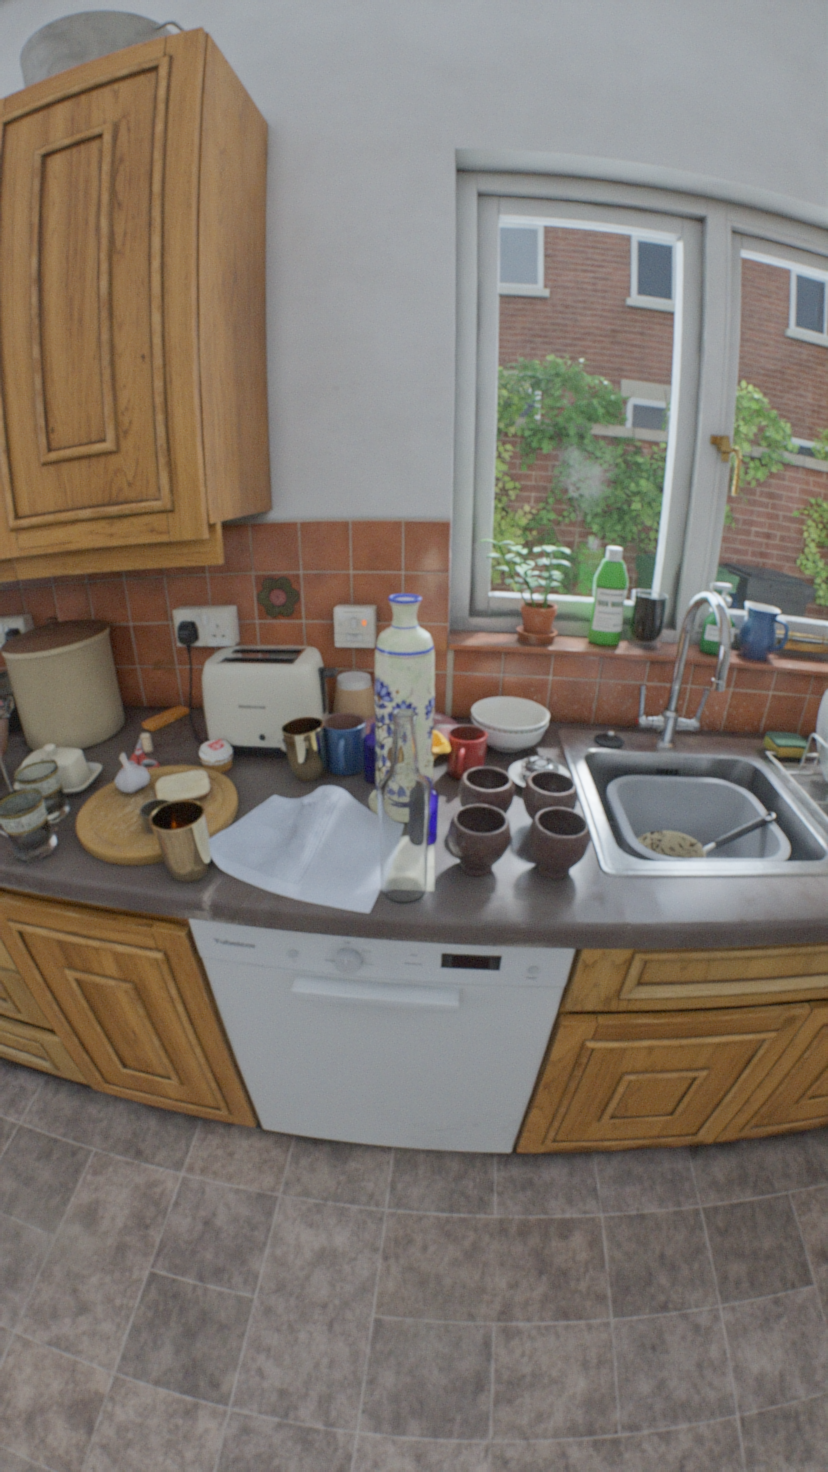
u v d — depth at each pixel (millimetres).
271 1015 918
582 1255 944
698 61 568
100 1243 917
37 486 801
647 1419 594
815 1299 730
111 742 1184
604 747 1162
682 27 528
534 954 781
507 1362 744
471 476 1152
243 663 1060
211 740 1120
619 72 615
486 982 817
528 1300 863
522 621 1291
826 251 791
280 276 899
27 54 438
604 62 608
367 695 1207
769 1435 496
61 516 816
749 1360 654
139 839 835
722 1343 704
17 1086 1252
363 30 613
